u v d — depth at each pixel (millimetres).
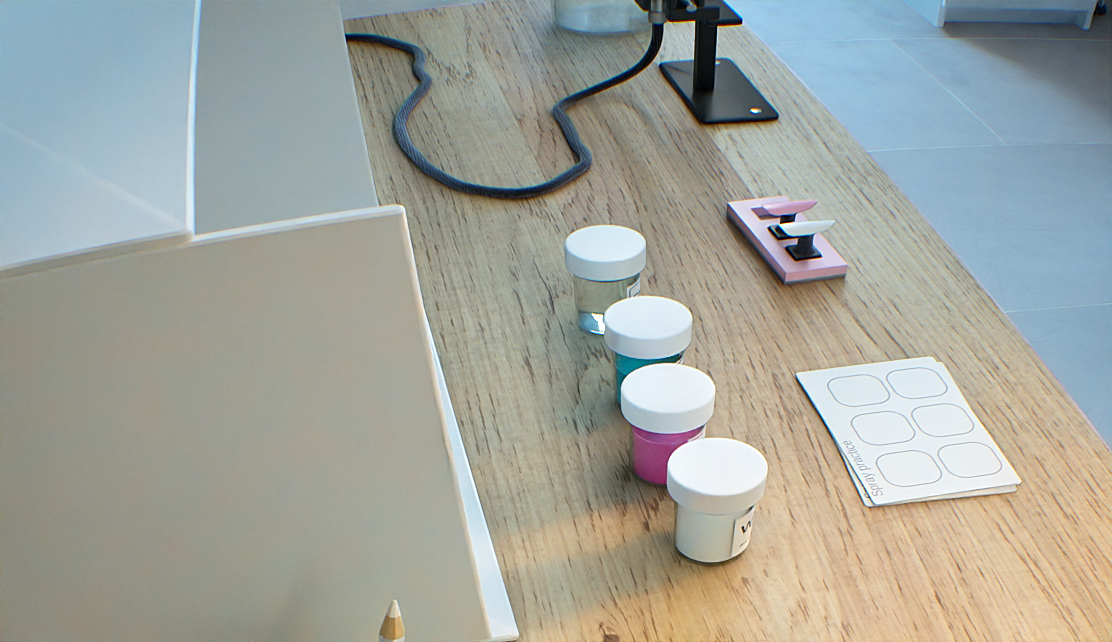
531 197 711
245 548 419
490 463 579
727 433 589
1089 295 2045
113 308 304
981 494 563
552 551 547
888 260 670
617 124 764
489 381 613
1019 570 538
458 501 419
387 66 827
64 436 346
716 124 763
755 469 491
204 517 398
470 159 739
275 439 369
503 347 628
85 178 304
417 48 832
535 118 770
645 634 521
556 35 853
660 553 546
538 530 555
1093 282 2068
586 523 557
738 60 823
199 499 389
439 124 769
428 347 346
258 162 609
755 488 487
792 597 531
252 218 646
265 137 594
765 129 759
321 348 336
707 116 761
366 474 395
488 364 620
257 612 459
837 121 767
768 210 645
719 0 699
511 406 602
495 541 551
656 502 563
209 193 622
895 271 664
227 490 388
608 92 792
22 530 383
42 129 325
